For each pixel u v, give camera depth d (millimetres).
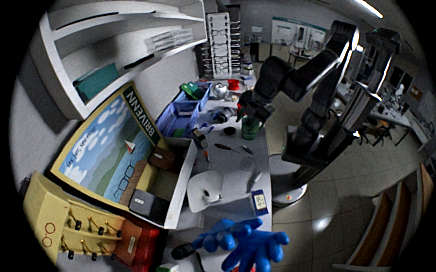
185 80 936
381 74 190
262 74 279
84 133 157
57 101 101
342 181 1066
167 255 262
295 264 583
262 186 446
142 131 367
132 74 238
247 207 394
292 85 233
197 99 909
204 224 356
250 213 377
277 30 3710
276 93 309
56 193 62
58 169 85
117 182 249
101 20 97
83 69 179
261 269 86
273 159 1170
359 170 1091
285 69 233
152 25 358
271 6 2993
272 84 271
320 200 987
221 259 264
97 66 227
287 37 3836
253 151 567
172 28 588
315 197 1026
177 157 466
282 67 235
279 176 1036
